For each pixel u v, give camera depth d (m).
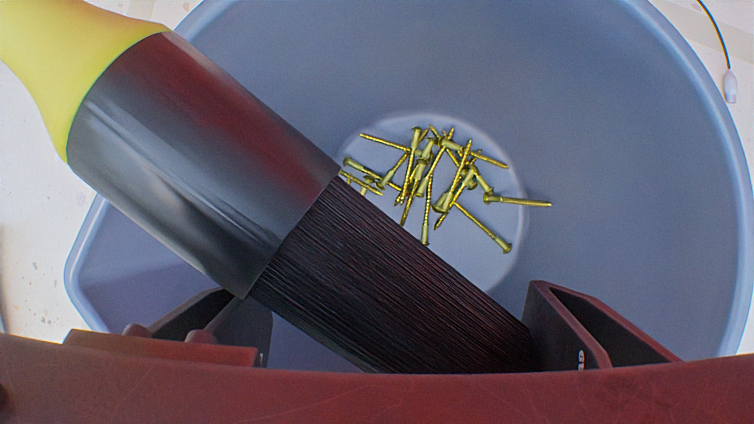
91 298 0.217
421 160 0.431
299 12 0.230
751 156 0.428
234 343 0.087
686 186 0.216
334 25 0.260
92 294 0.219
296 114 0.349
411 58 0.339
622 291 0.285
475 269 0.461
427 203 0.454
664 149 0.225
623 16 0.186
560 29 0.229
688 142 0.202
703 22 0.422
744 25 0.416
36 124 0.502
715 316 0.195
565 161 0.355
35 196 0.509
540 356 0.095
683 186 0.219
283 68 0.279
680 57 0.178
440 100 0.426
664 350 0.079
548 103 0.321
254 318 0.100
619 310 0.282
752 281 0.181
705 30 0.422
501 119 0.406
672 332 0.224
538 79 0.302
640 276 0.268
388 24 0.277
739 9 0.415
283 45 0.255
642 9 0.177
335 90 0.358
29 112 0.502
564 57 0.254
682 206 0.223
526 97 0.339
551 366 0.087
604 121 0.272
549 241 0.405
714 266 0.200
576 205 0.358
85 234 0.208
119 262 0.234
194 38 0.199
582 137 0.311
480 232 0.458
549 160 0.381
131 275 0.242
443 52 0.324
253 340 0.099
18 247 0.519
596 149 0.301
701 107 0.183
